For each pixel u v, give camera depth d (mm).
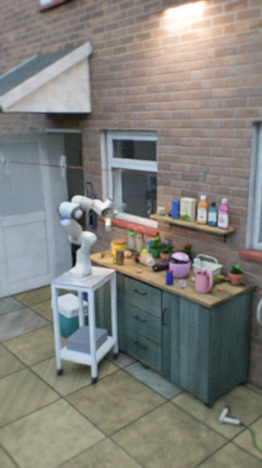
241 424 3159
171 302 3417
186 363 3420
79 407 3397
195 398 3485
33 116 5612
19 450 2957
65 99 4428
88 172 4919
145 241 4380
